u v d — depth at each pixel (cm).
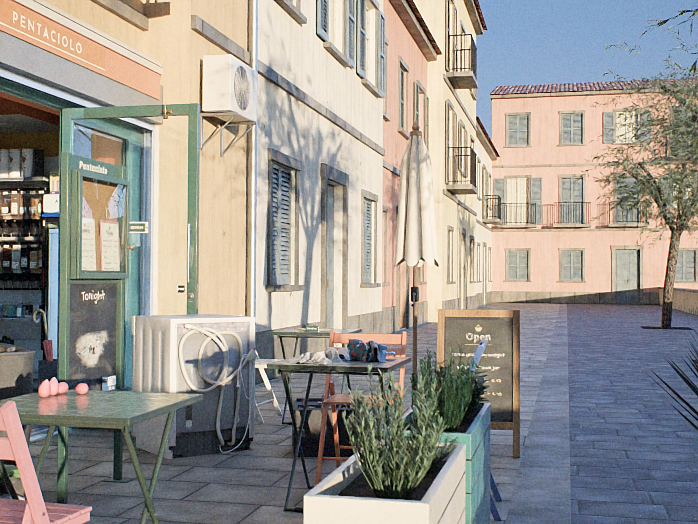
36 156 938.6
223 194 894.0
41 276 940.8
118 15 776.5
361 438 230.2
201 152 840.1
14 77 609.4
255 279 948.5
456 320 614.6
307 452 586.0
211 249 863.9
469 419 372.7
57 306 753.0
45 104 681.5
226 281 902.0
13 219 931.1
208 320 592.1
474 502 318.8
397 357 490.3
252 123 878.1
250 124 878.9
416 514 213.3
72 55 667.0
